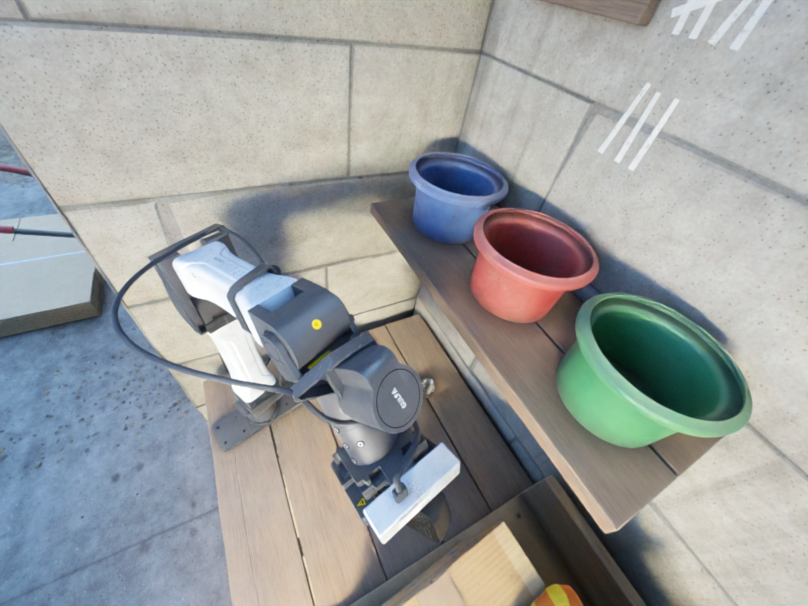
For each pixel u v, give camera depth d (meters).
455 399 0.842
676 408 0.364
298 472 0.677
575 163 0.476
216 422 0.711
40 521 1.120
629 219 0.429
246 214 0.586
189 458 1.318
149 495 1.216
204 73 0.425
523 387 0.392
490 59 0.564
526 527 0.656
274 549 0.587
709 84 0.331
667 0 0.343
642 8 0.344
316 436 0.731
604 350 0.432
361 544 0.610
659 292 0.419
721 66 0.320
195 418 1.426
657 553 0.511
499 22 0.530
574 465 0.336
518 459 0.774
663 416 0.277
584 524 0.568
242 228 0.601
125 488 1.220
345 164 0.606
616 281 0.465
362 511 0.315
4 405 1.350
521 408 0.380
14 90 0.360
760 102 0.303
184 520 1.181
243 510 0.619
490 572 0.424
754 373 0.354
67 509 1.153
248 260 0.655
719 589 0.442
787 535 0.361
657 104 0.373
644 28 0.366
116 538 1.119
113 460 1.275
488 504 0.688
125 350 1.594
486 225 0.461
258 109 0.481
